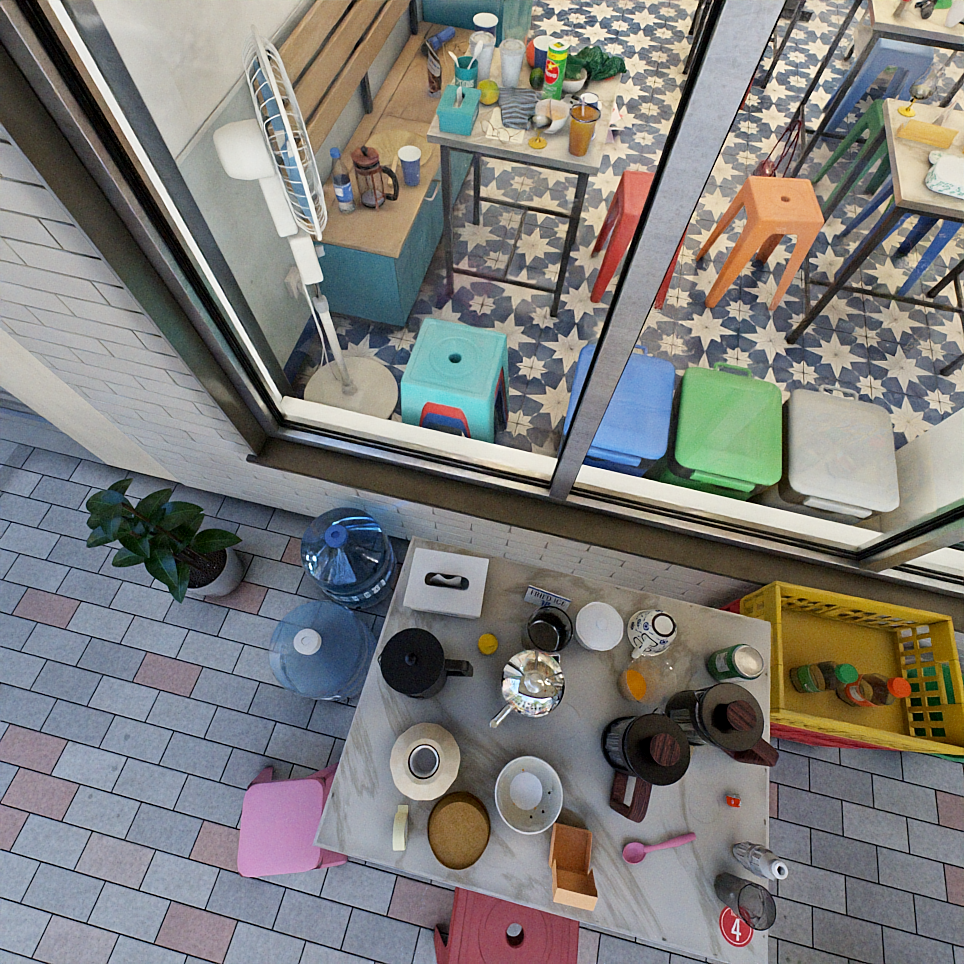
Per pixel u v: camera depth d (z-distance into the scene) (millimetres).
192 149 1373
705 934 878
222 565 1698
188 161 1369
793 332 2366
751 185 2176
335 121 1951
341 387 2143
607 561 1624
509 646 1063
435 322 1635
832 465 1511
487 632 1073
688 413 1576
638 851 922
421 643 864
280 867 1321
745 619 1108
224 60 1414
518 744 988
